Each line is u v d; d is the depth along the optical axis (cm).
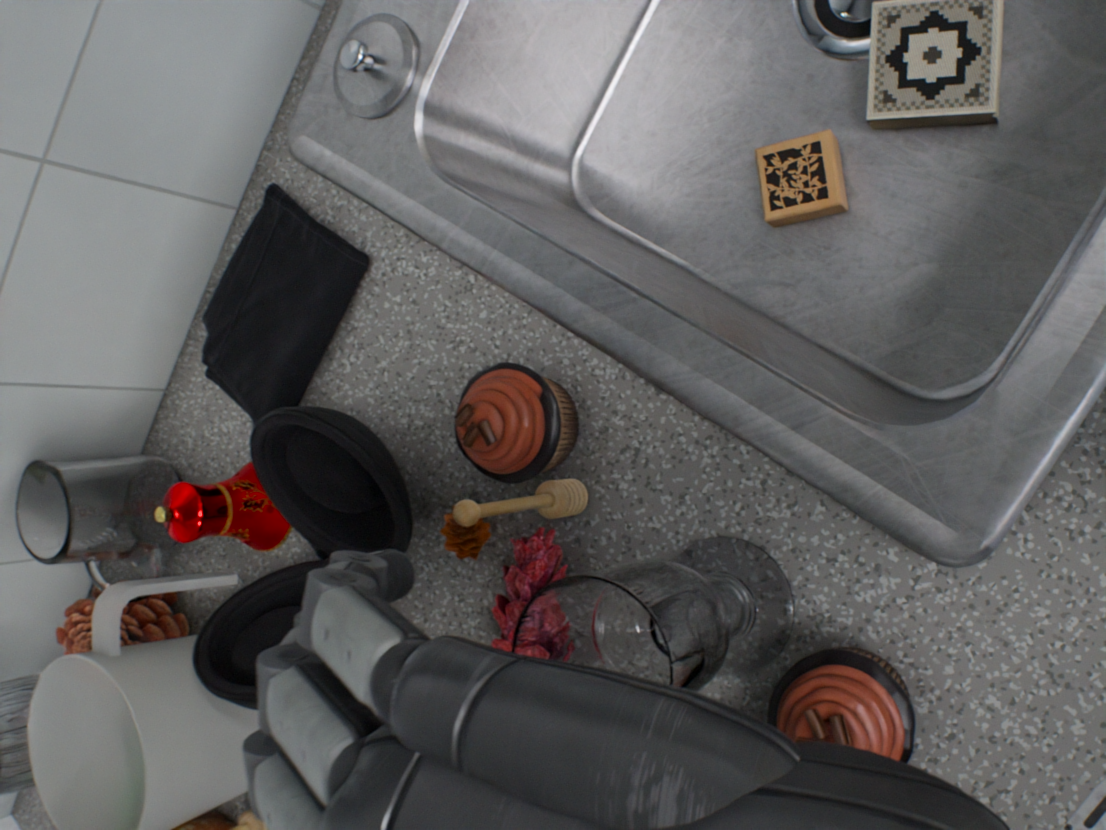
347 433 51.1
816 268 61.4
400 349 57.5
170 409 68.6
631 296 49.3
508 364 49.2
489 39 58.1
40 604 70.2
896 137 58.7
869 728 38.2
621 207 68.6
